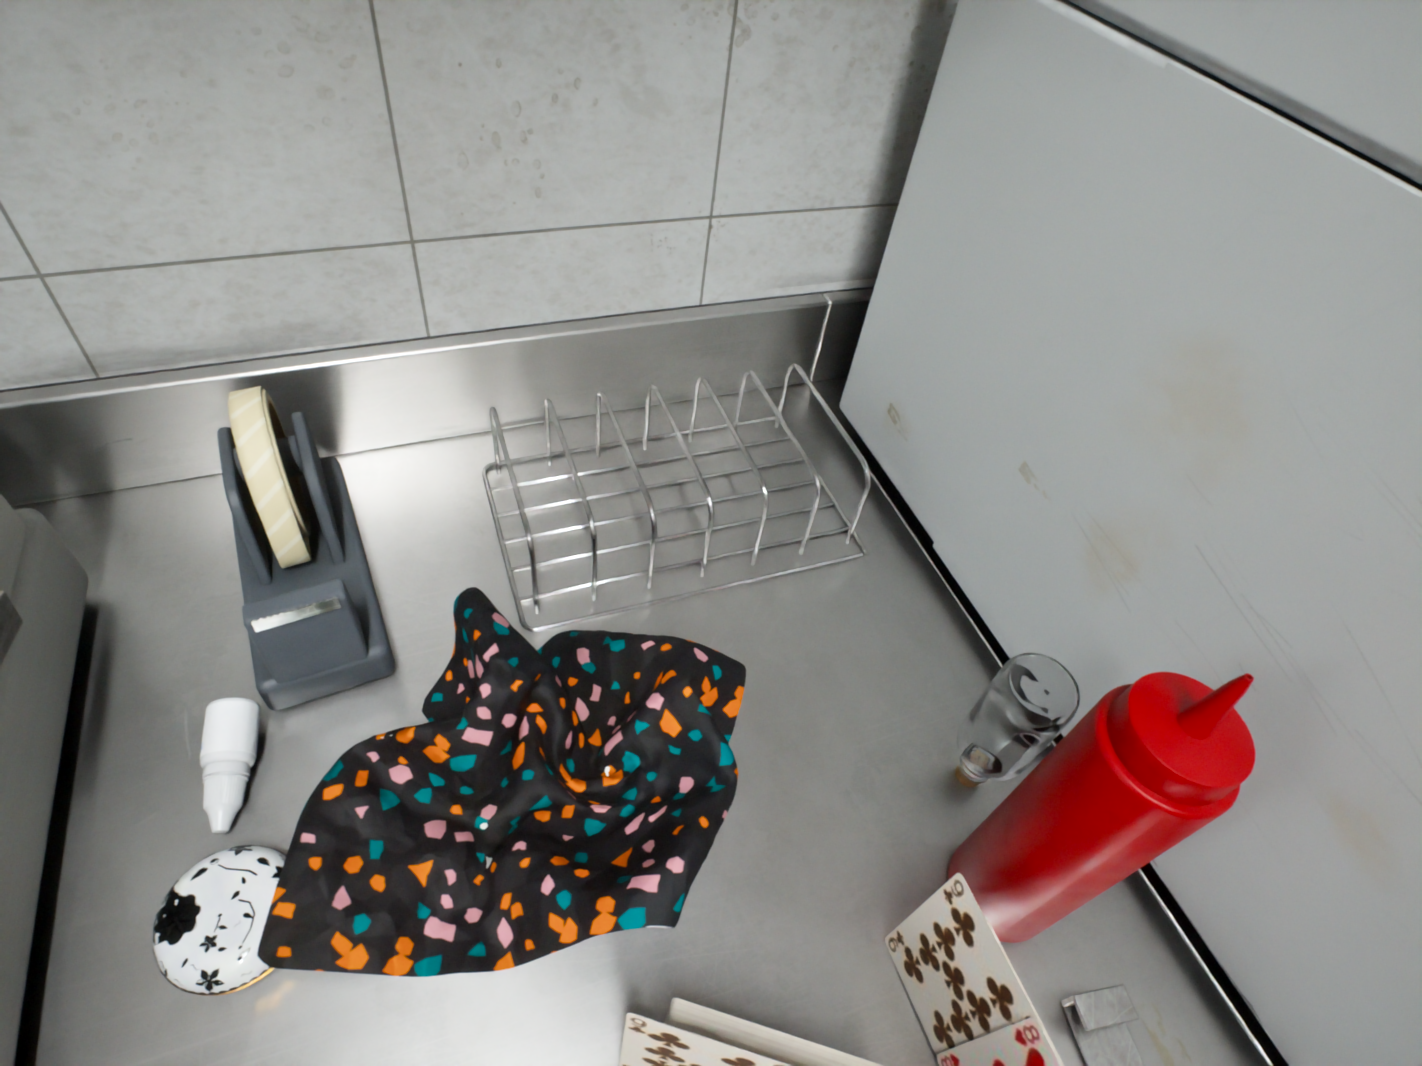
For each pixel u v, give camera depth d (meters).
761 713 0.462
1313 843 0.321
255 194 0.432
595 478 0.575
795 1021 0.357
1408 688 0.276
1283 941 0.342
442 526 0.530
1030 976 0.380
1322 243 0.275
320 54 0.394
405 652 0.464
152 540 0.497
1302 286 0.284
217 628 0.461
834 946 0.381
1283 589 0.313
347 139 0.428
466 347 0.534
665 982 0.363
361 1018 0.341
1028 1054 0.292
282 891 0.344
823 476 0.601
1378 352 0.265
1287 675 0.318
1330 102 0.263
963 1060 0.332
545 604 0.497
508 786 0.402
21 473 0.487
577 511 0.551
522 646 0.393
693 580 0.522
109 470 0.507
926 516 0.543
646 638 0.432
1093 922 0.400
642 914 0.327
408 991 0.349
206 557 0.493
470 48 0.416
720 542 0.546
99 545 0.491
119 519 0.506
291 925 0.337
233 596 0.476
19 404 0.456
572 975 0.361
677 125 0.486
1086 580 0.414
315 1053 0.330
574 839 0.389
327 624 0.395
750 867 0.402
